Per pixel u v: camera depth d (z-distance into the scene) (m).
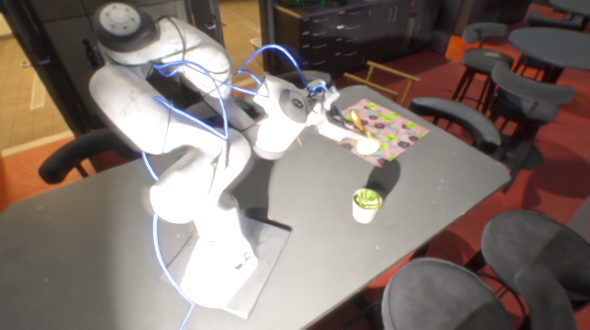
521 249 1.134
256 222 0.950
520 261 1.096
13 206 1.031
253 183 1.104
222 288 0.761
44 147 2.934
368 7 3.500
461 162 1.177
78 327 0.729
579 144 2.861
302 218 0.980
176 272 0.823
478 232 2.117
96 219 0.985
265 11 3.457
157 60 0.672
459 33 5.117
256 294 0.775
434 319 0.952
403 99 2.282
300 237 0.924
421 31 4.272
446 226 0.956
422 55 4.549
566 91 1.689
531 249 1.135
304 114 0.714
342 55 3.706
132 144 1.443
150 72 0.700
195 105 1.588
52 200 1.051
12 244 0.913
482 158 1.193
